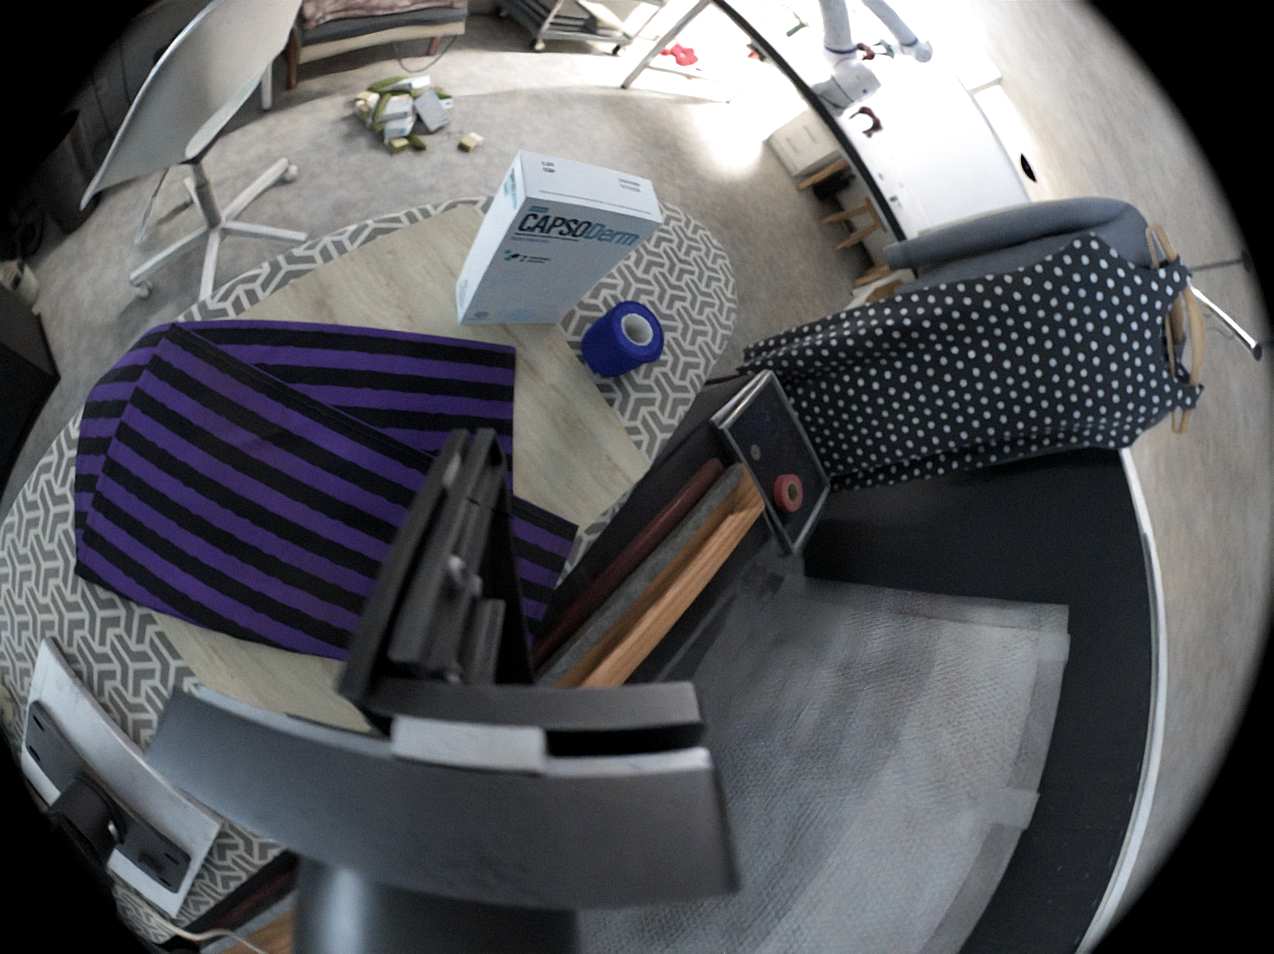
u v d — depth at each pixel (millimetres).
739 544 623
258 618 188
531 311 300
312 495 222
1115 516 389
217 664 167
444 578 69
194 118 215
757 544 646
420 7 686
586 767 51
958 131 1351
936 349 617
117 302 485
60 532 92
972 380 579
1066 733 251
